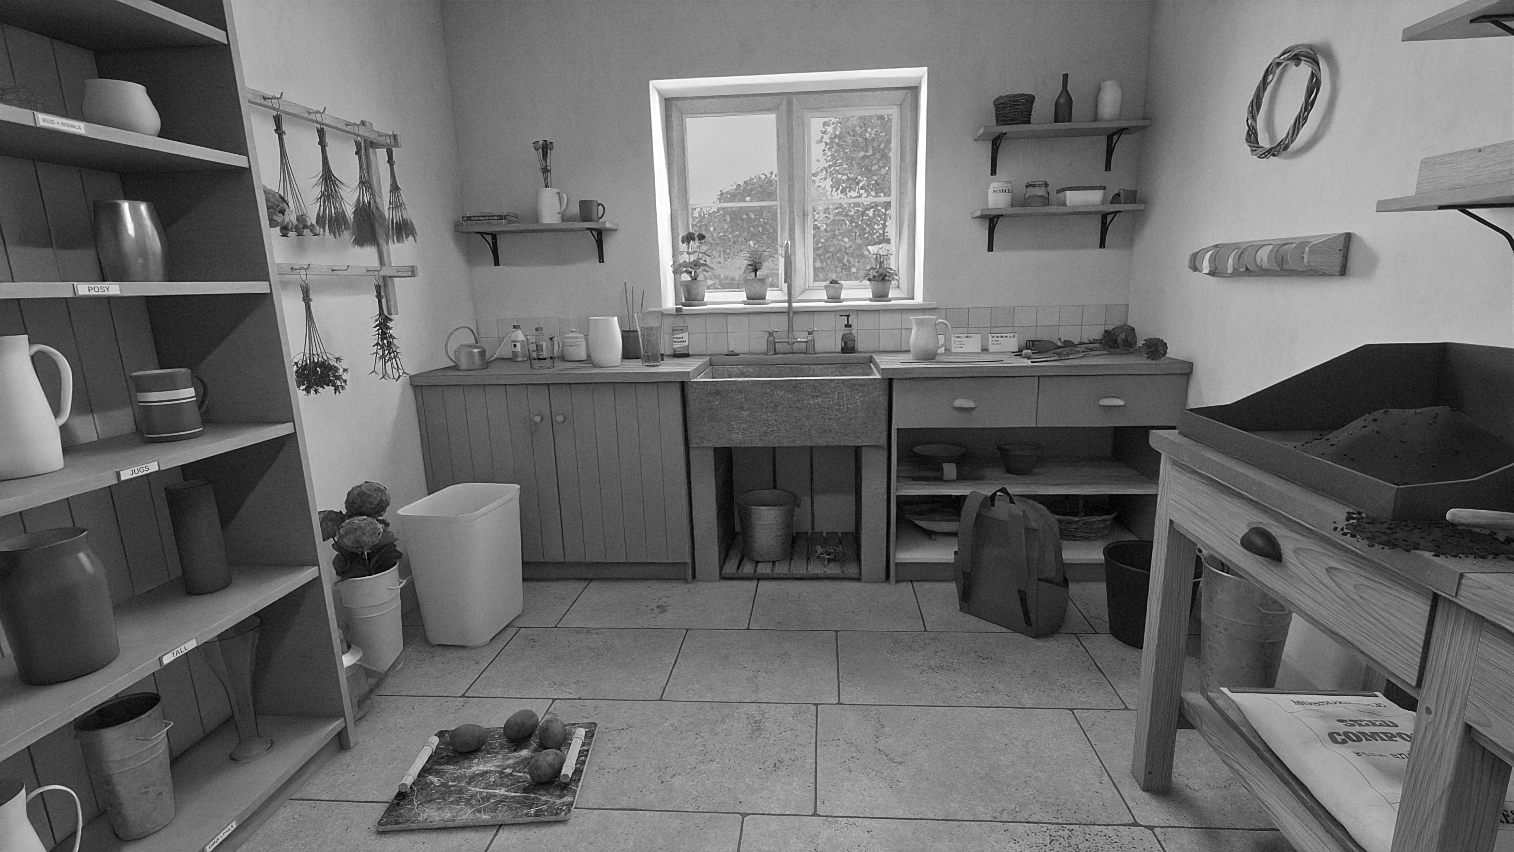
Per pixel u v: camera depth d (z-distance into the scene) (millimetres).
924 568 2946
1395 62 1682
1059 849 1559
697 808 1709
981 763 1840
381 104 2678
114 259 1495
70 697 1266
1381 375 1499
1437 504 967
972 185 3107
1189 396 2642
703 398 2788
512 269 3333
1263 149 2091
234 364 1745
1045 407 2700
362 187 2341
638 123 3152
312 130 2314
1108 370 2632
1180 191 2694
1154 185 2904
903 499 3415
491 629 2534
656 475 2872
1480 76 1465
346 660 2065
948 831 1618
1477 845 886
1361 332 1796
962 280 3196
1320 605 1092
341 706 1936
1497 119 1429
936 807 1692
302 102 2270
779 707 2104
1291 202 2058
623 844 1605
